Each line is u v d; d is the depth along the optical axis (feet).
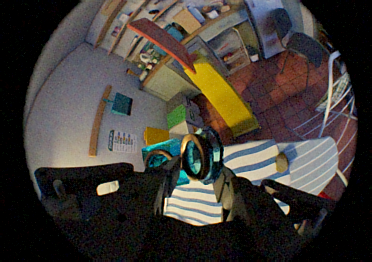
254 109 3.465
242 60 4.102
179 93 4.266
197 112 5.045
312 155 0.458
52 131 0.831
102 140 2.171
